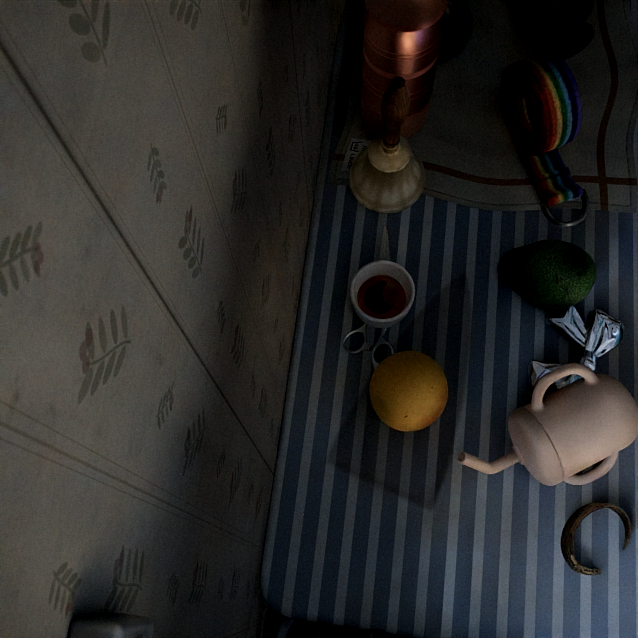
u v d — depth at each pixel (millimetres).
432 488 657
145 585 561
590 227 728
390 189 726
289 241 1200
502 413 674
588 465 608
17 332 316
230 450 865
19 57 293
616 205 733
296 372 700
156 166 479
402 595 630
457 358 694
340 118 787
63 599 400
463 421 674
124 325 450
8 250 301
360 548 645
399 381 614
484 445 666
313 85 1299
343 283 726
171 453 596
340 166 767
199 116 570
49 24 315
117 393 451
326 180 764
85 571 429
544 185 737
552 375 601
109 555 469
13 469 326
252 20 727
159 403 545
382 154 699
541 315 702
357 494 660
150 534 559
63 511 387
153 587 585
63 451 379
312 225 750
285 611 633
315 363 701
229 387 815
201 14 545
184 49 512
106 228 404
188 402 634
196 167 578
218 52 607
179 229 549
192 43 530
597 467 645
